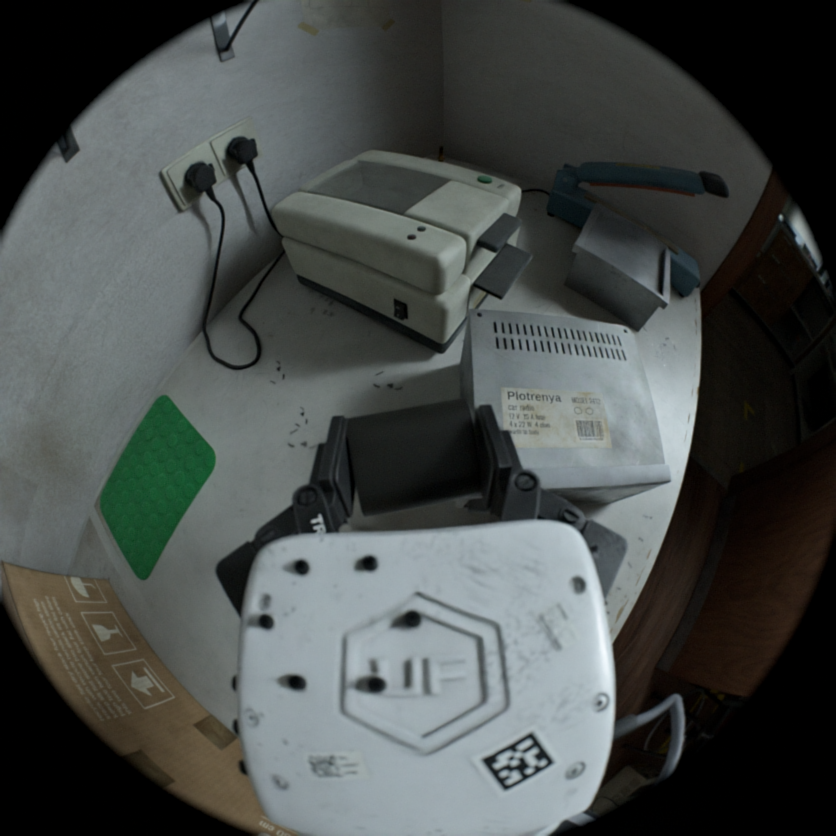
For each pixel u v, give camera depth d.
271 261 0.496
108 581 0.279
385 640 0.062
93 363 0.281
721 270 0.408
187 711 0.190
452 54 0.360
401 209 0.386
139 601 0.276
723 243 0.360
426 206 0.279
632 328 0.391
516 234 0.355
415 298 0.307
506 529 0.082
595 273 0.366
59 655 0.080
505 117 0.485
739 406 1.064
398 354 0.387
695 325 0.394
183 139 0.208
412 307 0.323
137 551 0.301
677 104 0.170
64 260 0.165
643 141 0.325
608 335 0.269
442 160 0.584
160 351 0.391
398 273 0.287
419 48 0.321
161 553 0.303
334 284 0.376
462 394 0.338
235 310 0.437
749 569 0.513
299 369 0.388
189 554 0.305
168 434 0.363
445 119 0.569
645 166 0.290
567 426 0.235
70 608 0.159
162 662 0.240
